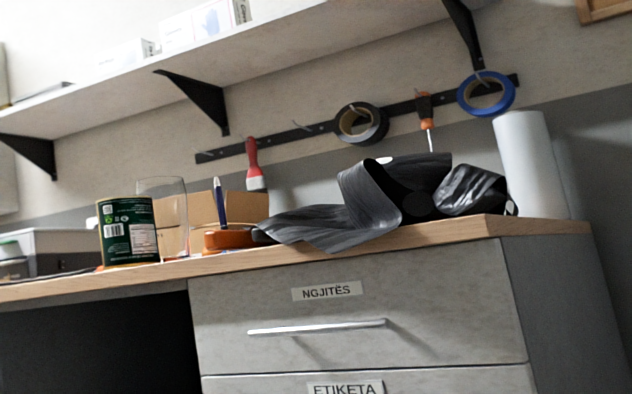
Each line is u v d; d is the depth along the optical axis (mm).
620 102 1212
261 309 764
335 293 715
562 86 1266
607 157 1214
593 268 1110
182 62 1473
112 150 1879
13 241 1402
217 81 1640
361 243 637
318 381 718
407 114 1425
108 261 891
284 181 1571
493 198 755
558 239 908
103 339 1206
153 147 1799
